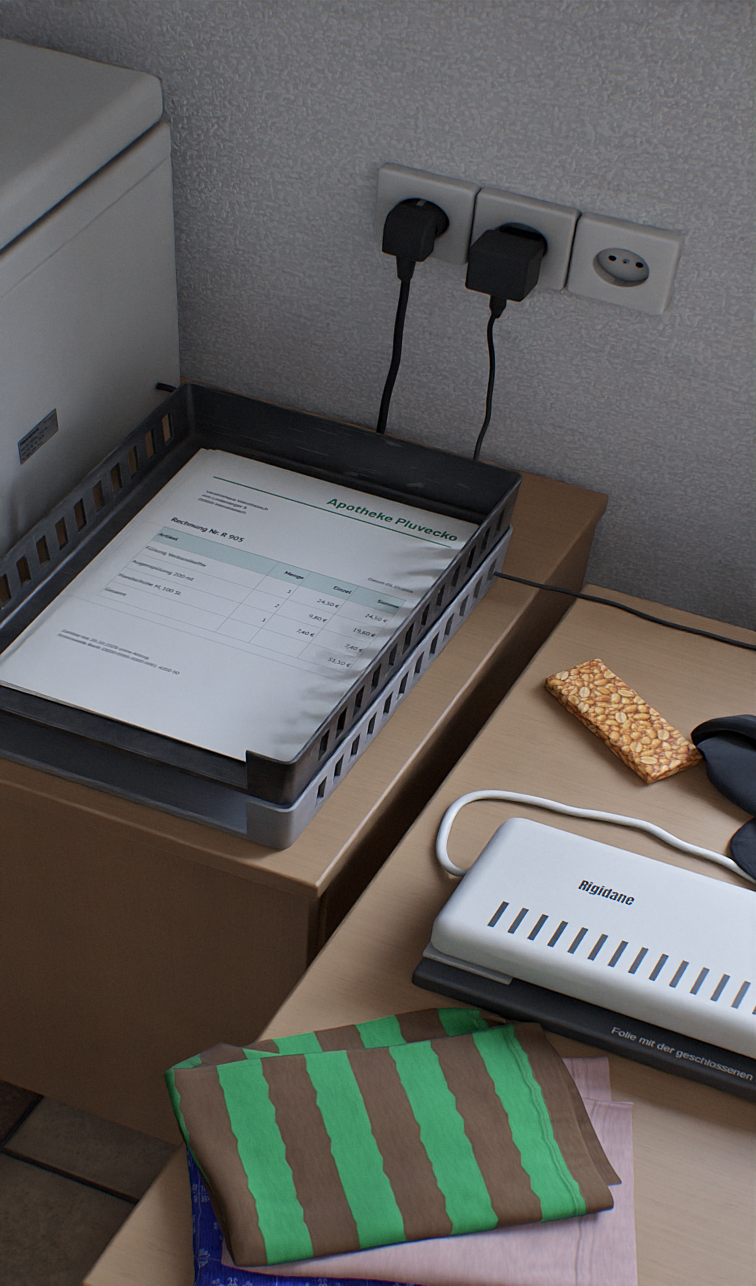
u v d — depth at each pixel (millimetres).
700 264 1440
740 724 1410
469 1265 1137
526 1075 1231
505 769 1421
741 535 1649
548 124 1393
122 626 1437
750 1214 1191
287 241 1579
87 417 1567
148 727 1372
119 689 1395
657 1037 1247
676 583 1728
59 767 1427
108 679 1401
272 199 1549
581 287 1485
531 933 1245
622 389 1568
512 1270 1141
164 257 1558
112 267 1489
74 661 1412
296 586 1471
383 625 1447
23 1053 1869
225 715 1382
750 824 1391
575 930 1248
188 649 1424
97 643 1425
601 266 1476
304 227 1560
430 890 1346
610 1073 1254
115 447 1639
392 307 1593
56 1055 1840
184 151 1544
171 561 1484
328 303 1616
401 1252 1139
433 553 1500
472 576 1494
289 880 1375
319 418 1519
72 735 1366
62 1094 1918
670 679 1486
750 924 1256
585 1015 1256
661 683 1483
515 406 1629
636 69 1330
